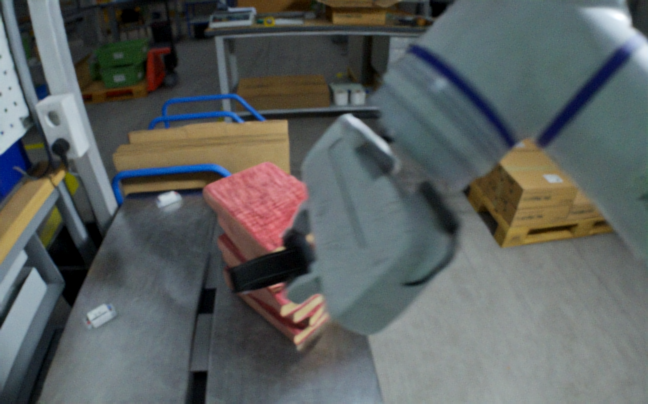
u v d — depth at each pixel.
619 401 1.133
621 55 0.153
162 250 0.761
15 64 0.617
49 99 0.653
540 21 0.172
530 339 1.421
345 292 0.197
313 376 0.544
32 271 0.728
